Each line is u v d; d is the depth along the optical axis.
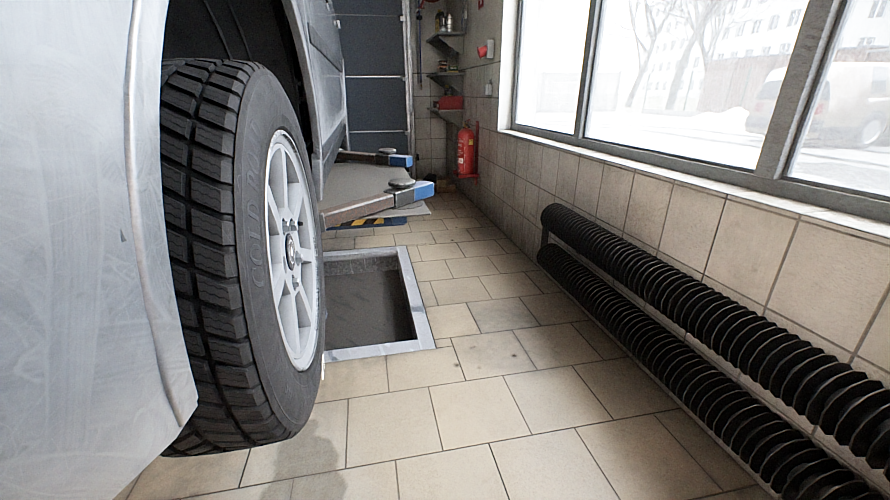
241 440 0.475
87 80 0.213
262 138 0.469
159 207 0.266
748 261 1.035
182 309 0.367
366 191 1.713
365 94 4.269
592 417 1.280
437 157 4.773
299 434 1.225
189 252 0.368
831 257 0.846
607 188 1.620
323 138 1.137
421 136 4.635
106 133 0.226
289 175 0.753
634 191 1.457
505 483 1.067
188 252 0.368
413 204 1.502
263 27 0.764
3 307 0.172
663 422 1.258
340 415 1.296
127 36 0.242
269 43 0.796
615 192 1.569
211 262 0.369
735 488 1.048
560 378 1.454
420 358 1.570
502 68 2.720
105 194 0.224
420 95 4.453
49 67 0.193
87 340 0.214
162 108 0.398
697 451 1.156
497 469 1.106
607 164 1.608
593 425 1.249
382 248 2.681
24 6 0.182
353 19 3.970
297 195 0.751
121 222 0.236
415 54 4.277
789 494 0.845
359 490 1.051
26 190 0.181
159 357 0.272
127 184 0.241
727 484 1.059
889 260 0.751
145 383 0.262
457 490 1.049
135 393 0.253
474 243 2.755
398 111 4.407
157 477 1.091
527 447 1.174
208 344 0.385
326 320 2.105
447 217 3.330
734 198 1.060
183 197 0.372
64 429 0.205
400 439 1.205
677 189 1.252
